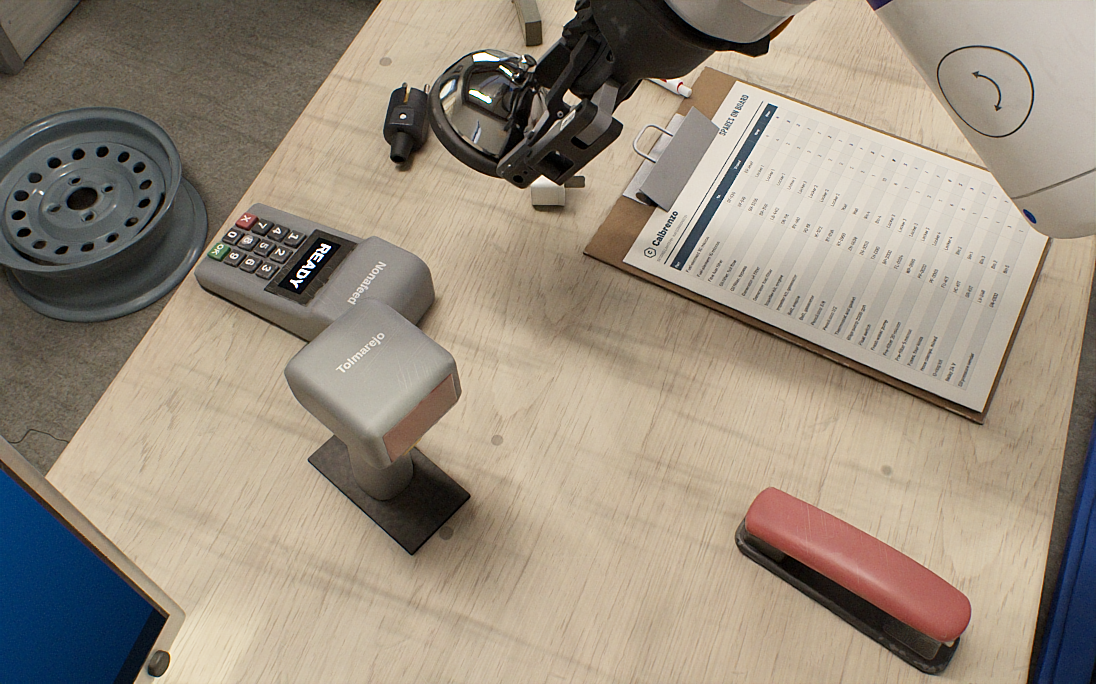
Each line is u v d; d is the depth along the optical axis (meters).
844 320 0.772
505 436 0.732
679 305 0.787
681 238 0.814
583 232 0.824
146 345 0.775
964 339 0.762
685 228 0.819
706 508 0.702
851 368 0.755
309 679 0.647
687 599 0.670
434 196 0.846
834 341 0.763
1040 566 0.678
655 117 0.887
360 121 0.889
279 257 0.772
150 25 2.379
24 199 2.023
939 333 0.765
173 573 0.683
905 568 0.618
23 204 1.953
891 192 0.835
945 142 0.868
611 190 0.846
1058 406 0.739
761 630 0.659
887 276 0.792
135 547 0.693
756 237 0.814
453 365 0.547
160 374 0.762
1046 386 0.747
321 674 0.648
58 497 0.429
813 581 0.667
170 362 0.767
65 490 0.715
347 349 0.547
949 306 0.778
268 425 0.739
